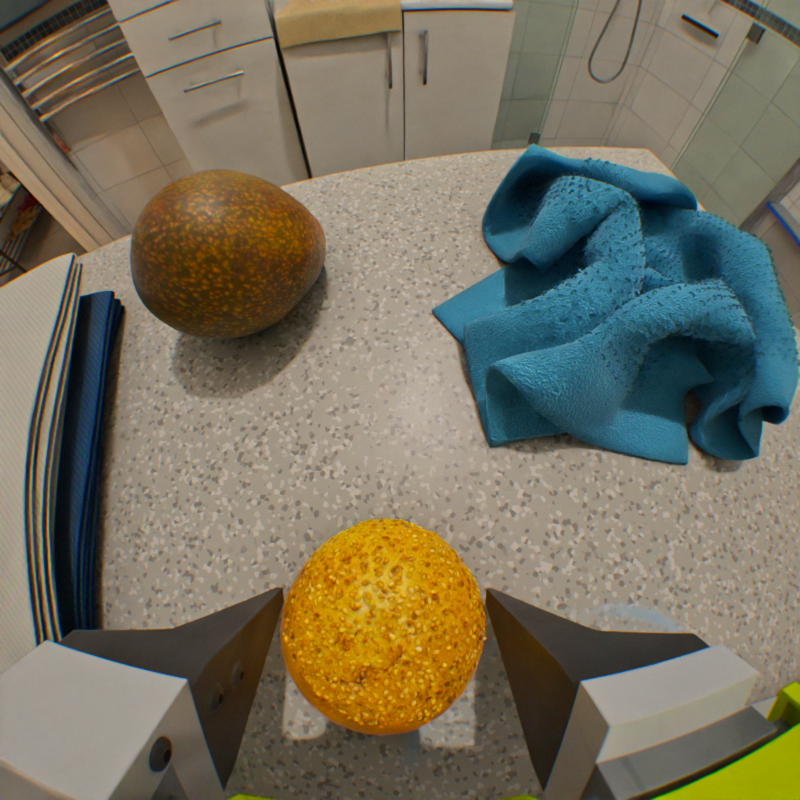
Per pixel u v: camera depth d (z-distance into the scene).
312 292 0.176
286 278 0.130
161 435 0.151
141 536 0.134
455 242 0.185
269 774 0.099
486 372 0.131
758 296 0.114
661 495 0.131
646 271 0.139
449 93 0.770
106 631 0.061
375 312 0.170
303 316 0.171
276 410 0.153
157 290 0.110
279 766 0.100
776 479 0.128
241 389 0.158
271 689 0.112
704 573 0.118
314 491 0.140
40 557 0.096
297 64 0.628
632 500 0.132
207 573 0.129
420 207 0.197
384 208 0.198
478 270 0.177
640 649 0.058
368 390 0.155
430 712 0.086
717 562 0.119
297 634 0.094
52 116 0.698
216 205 0.103
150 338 0.172
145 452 0.149
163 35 0.525
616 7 0.741
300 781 0.098
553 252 0.143
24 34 0.466
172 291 0.110
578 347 0.109
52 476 0.117
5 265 1.390
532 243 0.141
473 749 0.101
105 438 0.152
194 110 0.729
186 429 0.152
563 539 0.128
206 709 0.053
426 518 0.134
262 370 0.161
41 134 0.749
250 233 0.111
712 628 0.109
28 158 0.750
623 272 0.116
